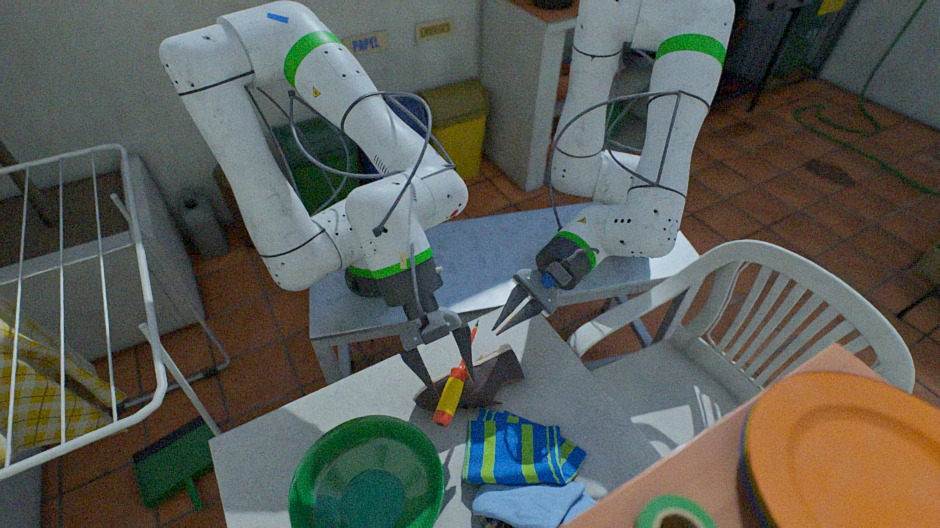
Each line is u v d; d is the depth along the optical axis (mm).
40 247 1653
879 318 977
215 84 830
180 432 1634
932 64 2972
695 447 432
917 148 2908
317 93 871
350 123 867
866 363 1865
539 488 777
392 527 781
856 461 406
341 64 867
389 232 733
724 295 1244
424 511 782
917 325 1994
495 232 1411
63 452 689
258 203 935
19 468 670
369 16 2073
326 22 2002
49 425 972
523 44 2123
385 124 851
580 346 1138
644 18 929
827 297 1054
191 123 1990
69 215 1768
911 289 2130
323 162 2093
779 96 3337
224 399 1726
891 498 385
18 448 926
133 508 1474
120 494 1501
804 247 2304
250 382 1773
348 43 2095
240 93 870
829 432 424
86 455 1582
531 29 2039
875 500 384
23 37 1571
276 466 852
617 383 1326
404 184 766
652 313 2018
